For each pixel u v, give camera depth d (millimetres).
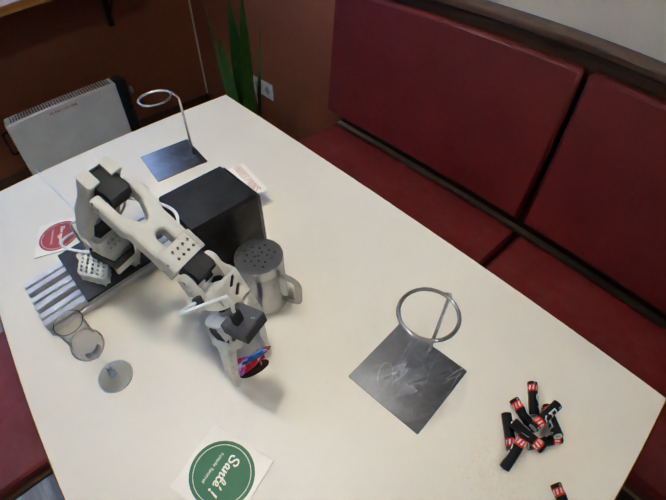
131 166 888
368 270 685
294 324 612
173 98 2411
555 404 491
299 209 788
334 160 1372
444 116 1100
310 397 535
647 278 858
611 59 751
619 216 854
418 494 452
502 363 567
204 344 587
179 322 612
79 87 1991
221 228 571
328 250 715
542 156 938
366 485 459
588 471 461
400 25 1069
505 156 1013
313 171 871
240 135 970
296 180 850
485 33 912
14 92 1777
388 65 1164
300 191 825
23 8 1374
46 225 755
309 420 513
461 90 1023
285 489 456
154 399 527
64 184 847
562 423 505
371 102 1282
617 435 490
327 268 687
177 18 2140
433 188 1274
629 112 749
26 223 762
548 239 1112
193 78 2425
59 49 1817
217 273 494
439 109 1102
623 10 747
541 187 974
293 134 2015
